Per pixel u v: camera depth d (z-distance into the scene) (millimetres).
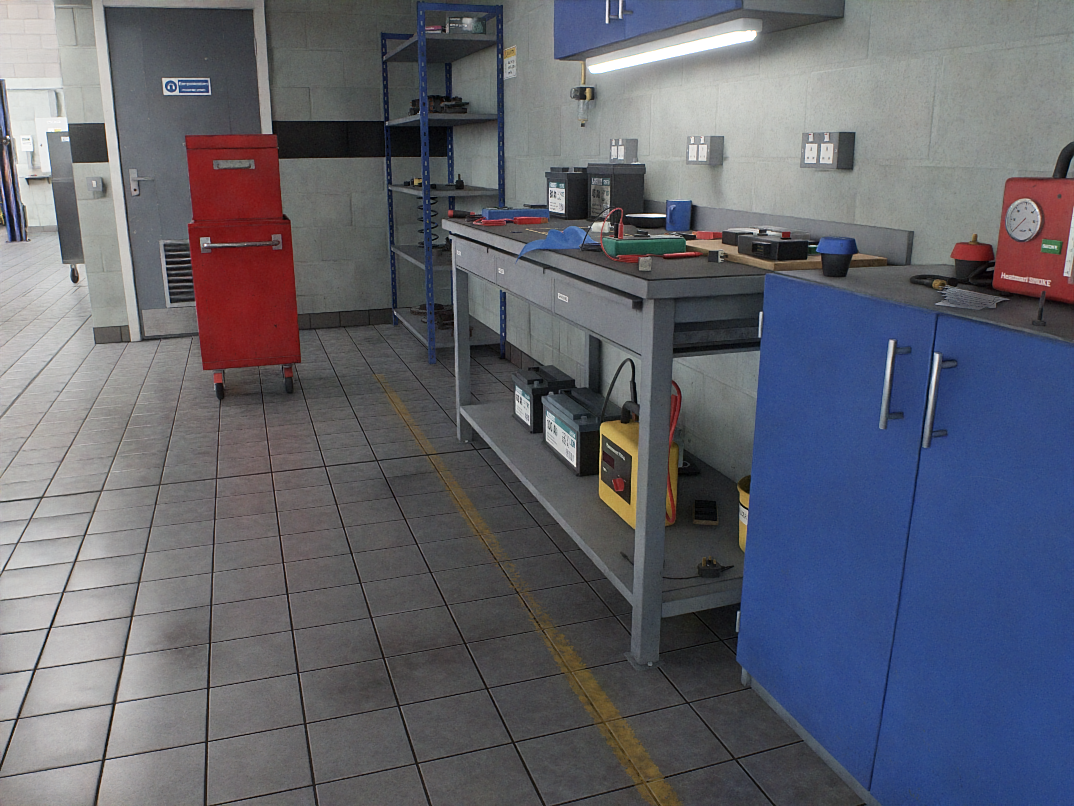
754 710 1804
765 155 2351
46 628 2108
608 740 1714
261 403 4063
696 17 2054
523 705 1827
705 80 2606
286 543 2594
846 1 1973
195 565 2449
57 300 7068
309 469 3207
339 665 1972
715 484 2625
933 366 1192
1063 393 1038
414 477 3128
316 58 5349
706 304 1773
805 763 1640
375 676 1929
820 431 1517
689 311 1764
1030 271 1298
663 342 1752
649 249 2043
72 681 1890
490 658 2001
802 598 1614
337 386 4359
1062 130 1477
